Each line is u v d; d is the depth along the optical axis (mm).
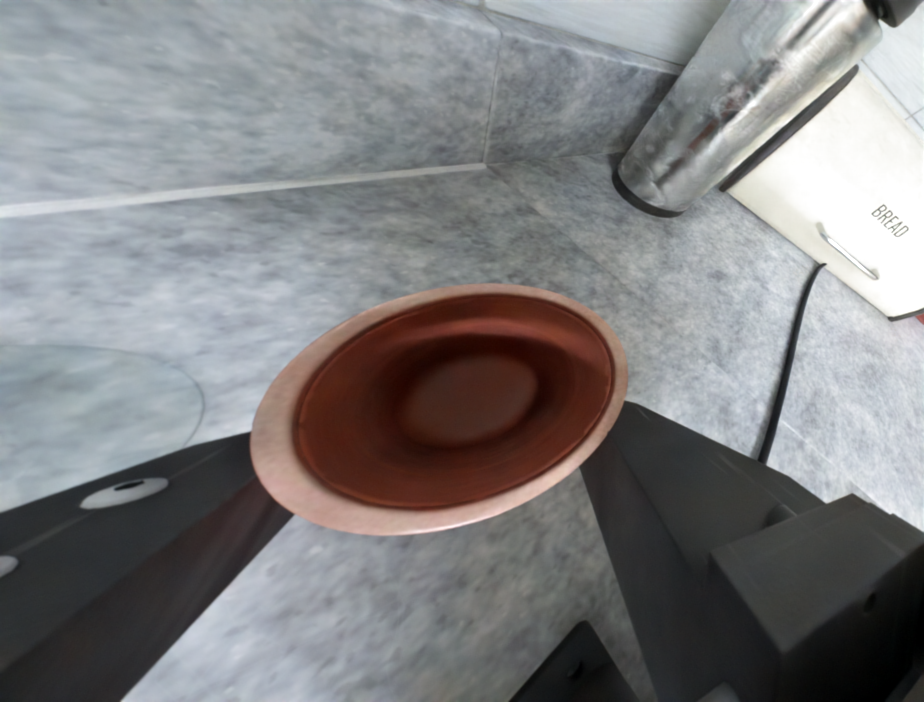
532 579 110
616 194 249
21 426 74
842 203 350
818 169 330
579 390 104
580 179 233
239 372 96
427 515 55
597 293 188
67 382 80
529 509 119
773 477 68
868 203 350
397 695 84
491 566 106
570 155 237
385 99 121
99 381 82
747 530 51
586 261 196
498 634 99
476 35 119
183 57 81
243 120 101
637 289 209
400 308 68
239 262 109
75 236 92
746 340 247
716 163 206
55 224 91
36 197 89
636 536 56
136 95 82
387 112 126
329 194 135
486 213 174
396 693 84
